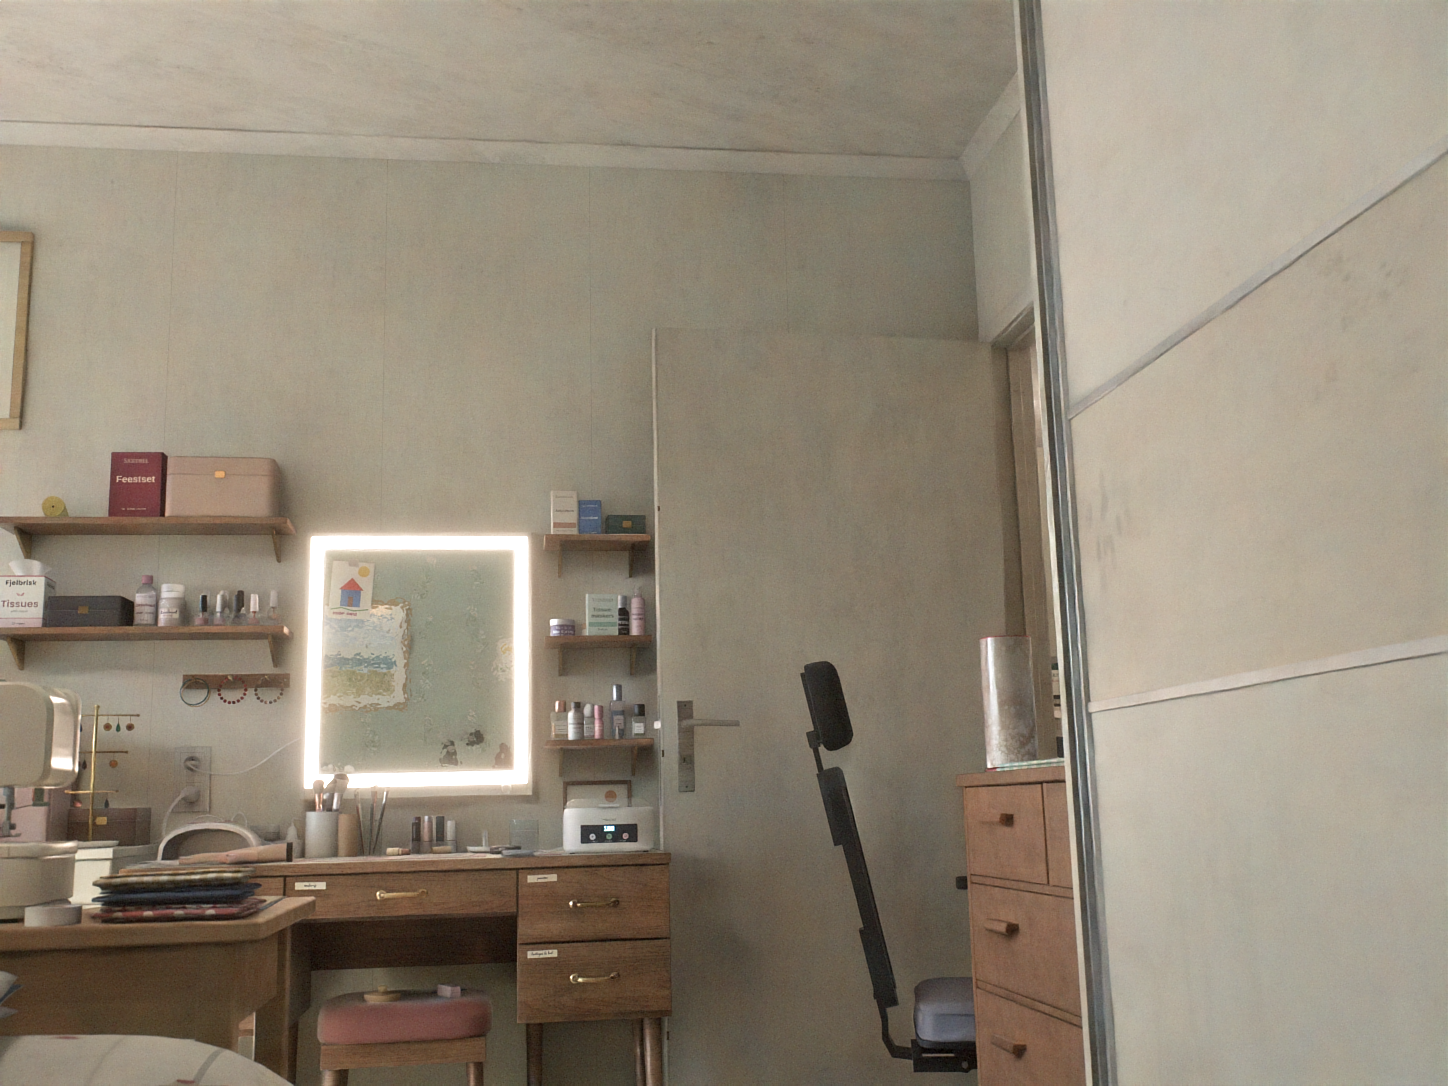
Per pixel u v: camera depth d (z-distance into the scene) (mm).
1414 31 1065
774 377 3632
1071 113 1724
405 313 3719
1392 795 1091
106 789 3404
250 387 3627
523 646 3568
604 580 3664
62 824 3254
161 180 3692
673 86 3538
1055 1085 2105
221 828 3143
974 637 3617
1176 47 1449
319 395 3648
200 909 1652
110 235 3648
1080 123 1696
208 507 3420
